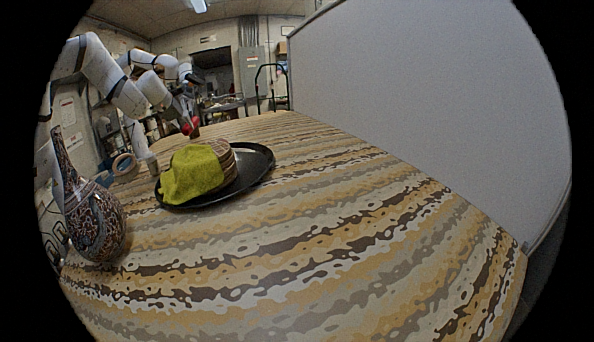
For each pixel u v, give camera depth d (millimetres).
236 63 2652
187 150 372
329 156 517
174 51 1999
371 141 594
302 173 434
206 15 1704
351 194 347
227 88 7444
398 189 347
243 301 158
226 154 398
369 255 214
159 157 632
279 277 193
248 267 206
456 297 111
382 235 243
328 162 482
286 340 115
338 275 192
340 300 159
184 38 1953
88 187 120
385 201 317
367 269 194
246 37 2406
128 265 155
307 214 303
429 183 355
